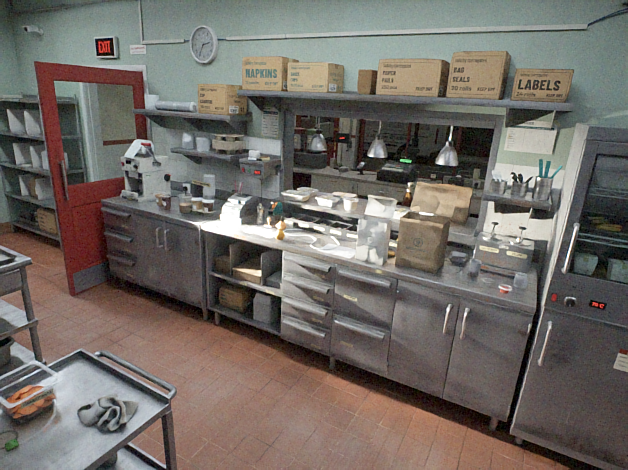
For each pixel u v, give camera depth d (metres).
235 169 3.646
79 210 3.597
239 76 3.373
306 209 3.357
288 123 3.314
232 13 3.253
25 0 4.561
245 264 3.166
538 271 2.606
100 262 3.884
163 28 3.650
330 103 3.030
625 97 2.167
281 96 2.903
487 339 2.176
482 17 2.405
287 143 3.359
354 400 2.576
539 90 2.141
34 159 4.591
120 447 1.163
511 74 2.405
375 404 2.550
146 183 3.572
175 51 3.648
